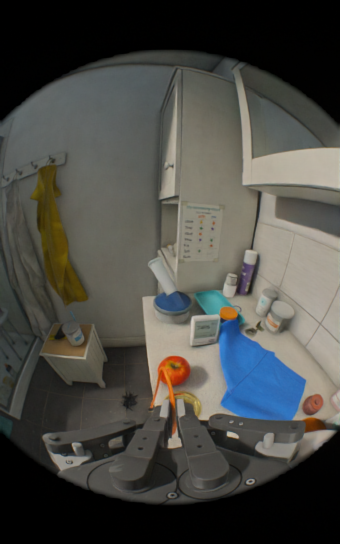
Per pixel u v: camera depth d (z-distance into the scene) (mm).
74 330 714
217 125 338
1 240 656
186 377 257
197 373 300
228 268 606
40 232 714
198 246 538
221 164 414
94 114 480
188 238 518
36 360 934
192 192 449
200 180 434
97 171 685
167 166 410
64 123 451
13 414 338
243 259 601
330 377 185
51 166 531
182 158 391
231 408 200
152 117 572
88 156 625
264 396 211
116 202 798
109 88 377
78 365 741
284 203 383
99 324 1159
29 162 506
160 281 463
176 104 286
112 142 617
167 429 65
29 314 830
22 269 685
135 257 973
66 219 768
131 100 476
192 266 571
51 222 631
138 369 1099
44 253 713
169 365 262
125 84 382
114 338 1249
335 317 223
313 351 278
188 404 98
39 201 548
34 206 664
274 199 423
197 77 205
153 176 767
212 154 394
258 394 218
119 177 733
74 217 777
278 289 456
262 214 505
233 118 321
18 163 471
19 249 642
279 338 372
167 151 518
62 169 617
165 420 67
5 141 301
